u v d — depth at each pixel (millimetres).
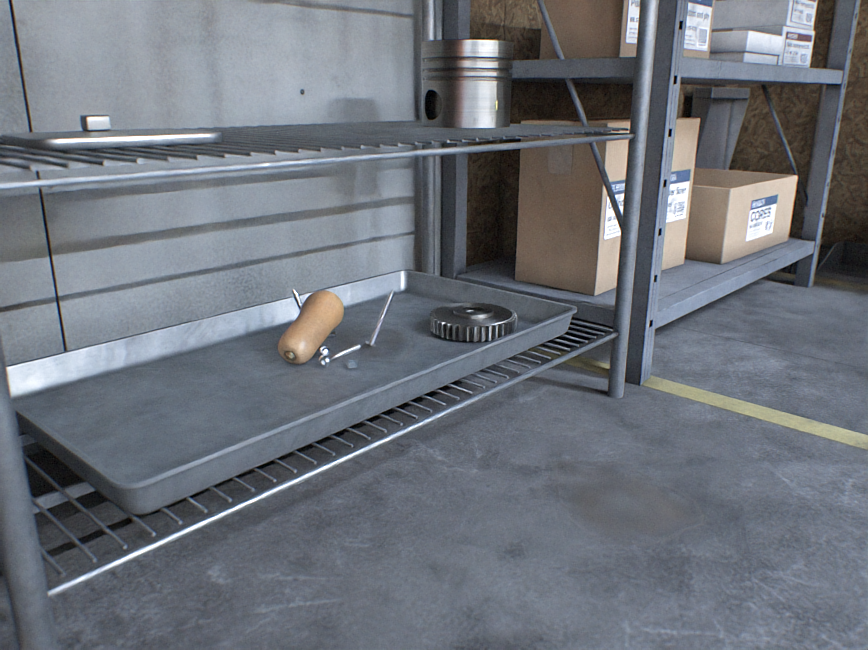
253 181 1111
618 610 686
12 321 901
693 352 1372
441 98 1005
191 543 785
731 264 1551
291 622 668
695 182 1934
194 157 559
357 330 1102
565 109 1680
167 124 993
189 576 731
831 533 808
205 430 775
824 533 808
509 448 998
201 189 1050
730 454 984
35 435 734
